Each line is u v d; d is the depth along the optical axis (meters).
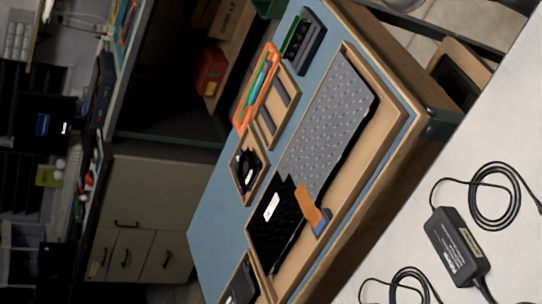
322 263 0.741
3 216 3.238
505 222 0.537
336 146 0.704
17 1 2.359
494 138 0.563
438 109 0.653
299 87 0.834
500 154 0.554
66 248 2.841
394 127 0.619
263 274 0.848
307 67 0.815
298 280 0.770
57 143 2.663
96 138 2.385
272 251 0.820
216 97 2.722
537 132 0.515
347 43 0.716
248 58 2.850
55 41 2.574
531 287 0.500
